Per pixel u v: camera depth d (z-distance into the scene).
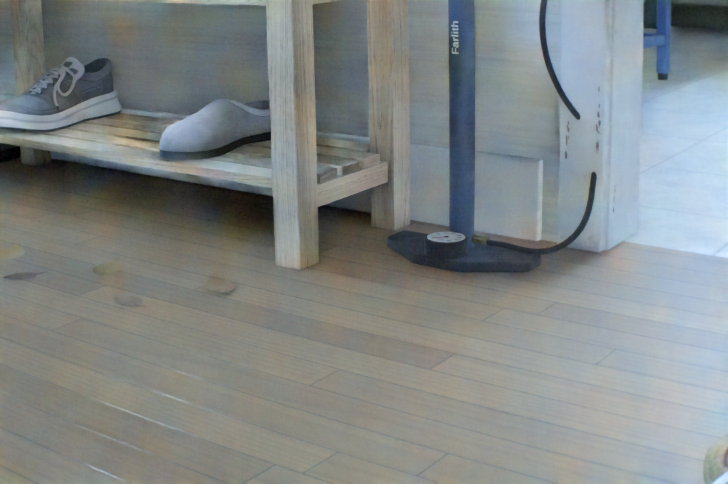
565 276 1.638
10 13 2.549
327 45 2.012
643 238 1.802
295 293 1.613
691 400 1.208
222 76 2.181
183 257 1.794
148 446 1.162
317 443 1.159
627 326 1.435
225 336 1.461
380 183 1.868
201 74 2.214
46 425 1.214
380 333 1.453
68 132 2.125
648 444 1.115
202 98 2.225
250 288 1.640
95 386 1.315
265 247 1.832
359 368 1.346
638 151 1.799
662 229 1.846
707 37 4.351
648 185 2.130
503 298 1.560
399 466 1.103
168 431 1.196
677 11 4.711
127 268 1.747
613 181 1.732
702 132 2.590
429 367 1.340
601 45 1.671
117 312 1.558
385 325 1.480
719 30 4.580
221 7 2.149
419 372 1.327
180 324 1.507
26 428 1.206
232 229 1.939
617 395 1.234
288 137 1.674
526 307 1.522
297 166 1.677
